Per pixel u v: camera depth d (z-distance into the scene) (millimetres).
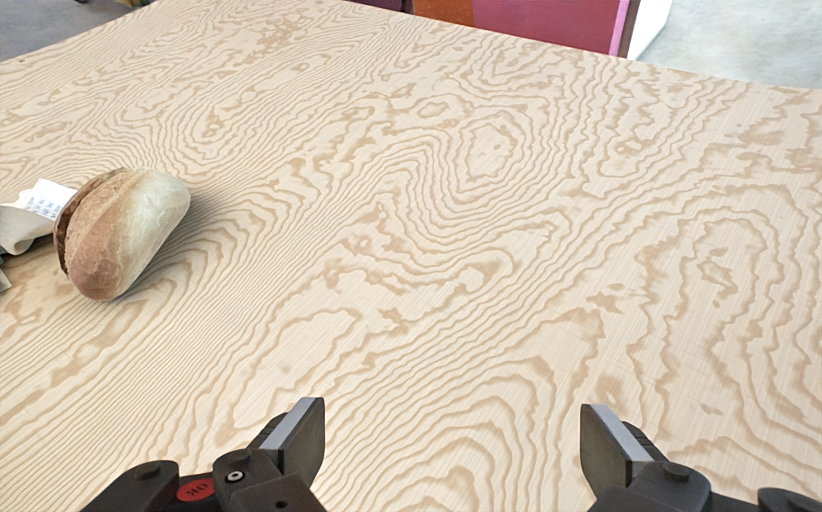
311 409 140
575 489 298
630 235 424
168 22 891
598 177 477
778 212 419
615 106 550
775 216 417
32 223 490
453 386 352
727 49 2200
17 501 343
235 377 381
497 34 701
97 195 430
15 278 489
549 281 402
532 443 319
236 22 853
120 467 346
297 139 590
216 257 473
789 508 93
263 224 496
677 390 330
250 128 620
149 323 429
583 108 556
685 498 93
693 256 400
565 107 562
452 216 468
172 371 392
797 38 2164
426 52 694
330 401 357
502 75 626
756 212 423
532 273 410
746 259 392
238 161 575
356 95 641
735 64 2115
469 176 504
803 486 289
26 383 404
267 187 535
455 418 336
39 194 537
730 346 345
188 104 681
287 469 118
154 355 405
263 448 117
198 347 405
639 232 425
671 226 424
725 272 386
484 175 502
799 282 373
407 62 682
